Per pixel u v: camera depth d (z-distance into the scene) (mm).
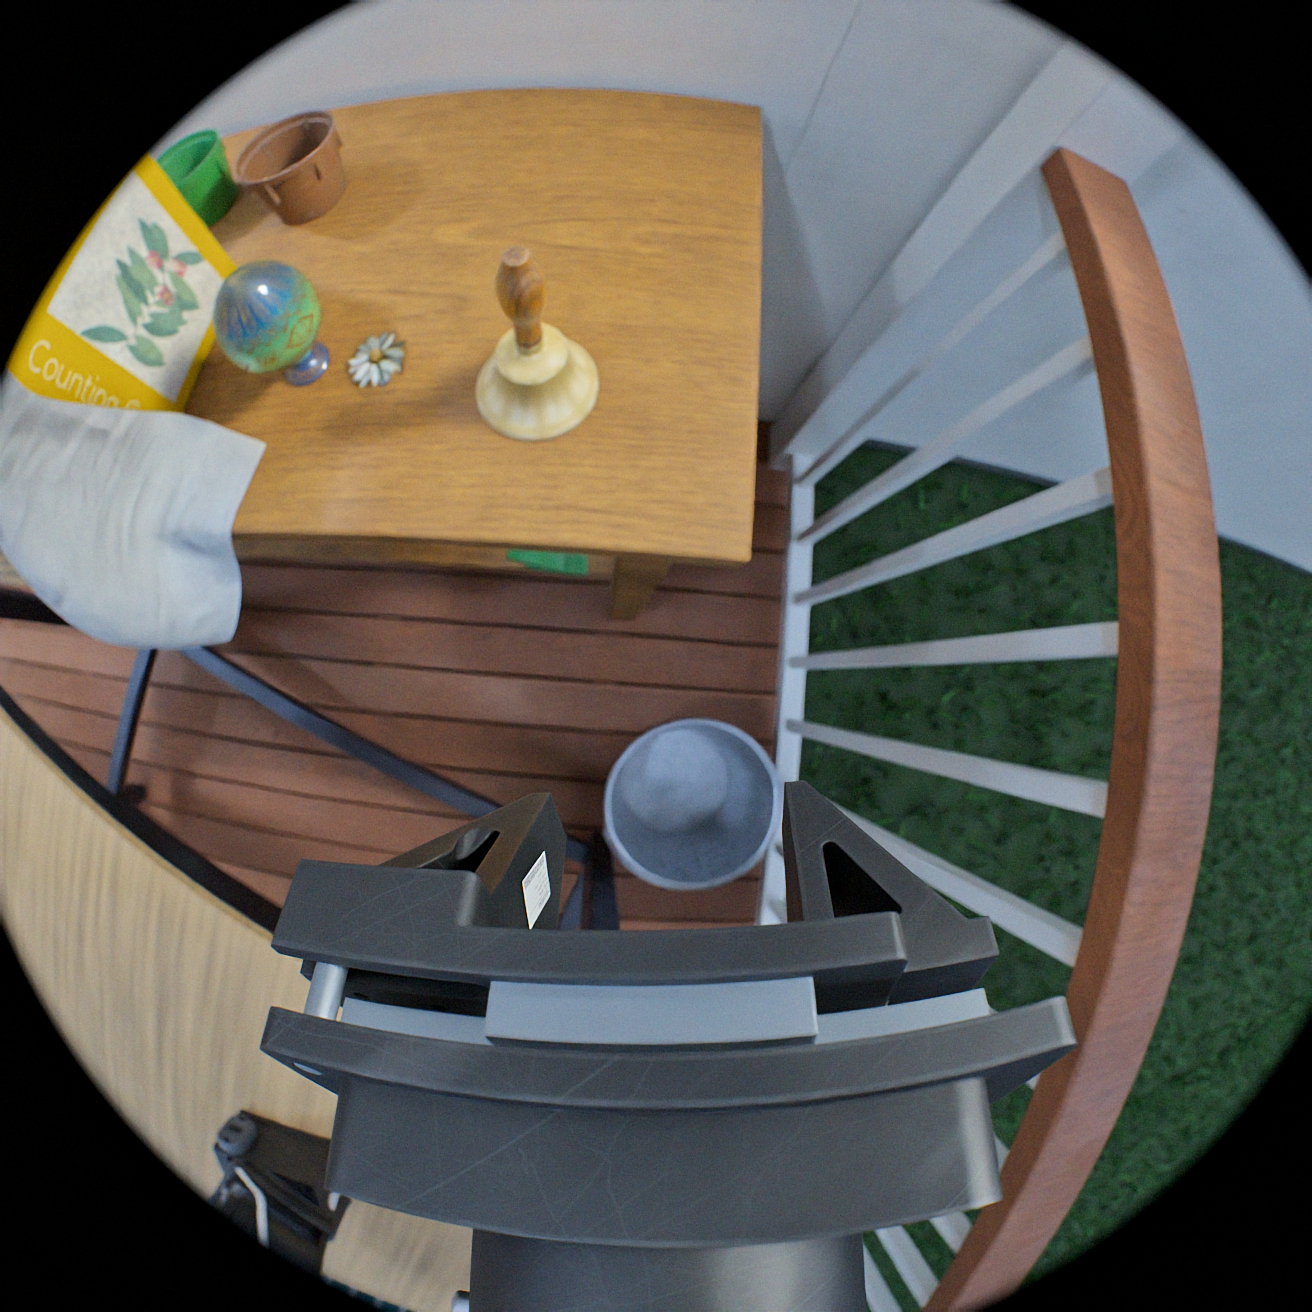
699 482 424
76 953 333
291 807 1173
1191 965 1457
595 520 415
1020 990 1405
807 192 597
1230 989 1538
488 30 346
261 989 362
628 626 1275
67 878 338
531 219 418
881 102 428
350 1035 64
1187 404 327
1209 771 316
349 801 1207
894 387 780
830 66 391
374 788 1200
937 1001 72
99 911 342
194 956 355
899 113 439
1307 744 1617
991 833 1403
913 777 1382
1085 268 346
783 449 1213
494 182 415
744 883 1282
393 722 1211
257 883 1152
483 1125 59
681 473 423
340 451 395
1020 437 1209
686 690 1284
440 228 409
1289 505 1125
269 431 388
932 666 1397
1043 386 464
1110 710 1462
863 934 74
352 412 397
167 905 354
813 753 1356
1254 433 861
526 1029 68
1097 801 384
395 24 313
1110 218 331
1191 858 312
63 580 280
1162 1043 1467
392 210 404
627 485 418
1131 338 322
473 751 1229
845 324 896
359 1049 62
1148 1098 1478
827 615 1371
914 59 358
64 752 386
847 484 1390
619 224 426
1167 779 310
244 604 1176
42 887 331
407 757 1212
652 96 435
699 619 1292
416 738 1216
